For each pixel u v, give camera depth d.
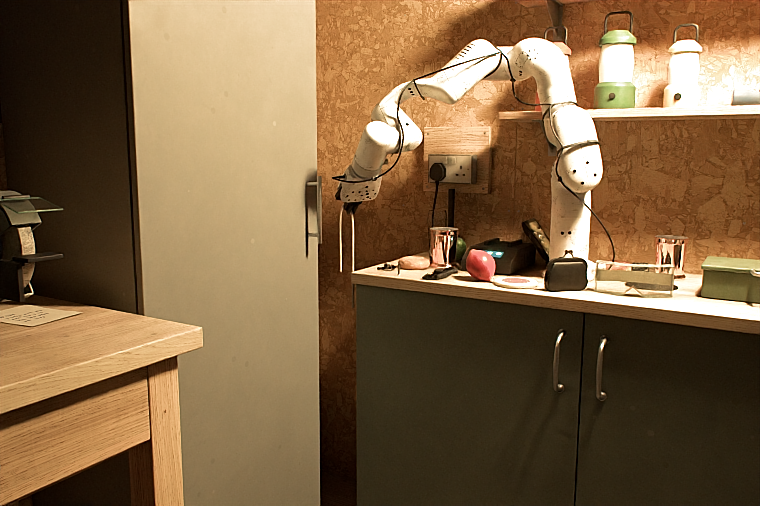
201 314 1.388
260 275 1.538
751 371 1.299
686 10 1.687
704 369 1.343
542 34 1.879
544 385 1.522
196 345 1.112
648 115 1.577
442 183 2.071
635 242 1.822
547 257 1.808
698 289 1.548
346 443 2.431
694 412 1.363
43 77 1.323
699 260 1.745
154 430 1.088
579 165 1.526
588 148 1.521
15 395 0.849
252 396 1.548
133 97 1.201
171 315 1.318
